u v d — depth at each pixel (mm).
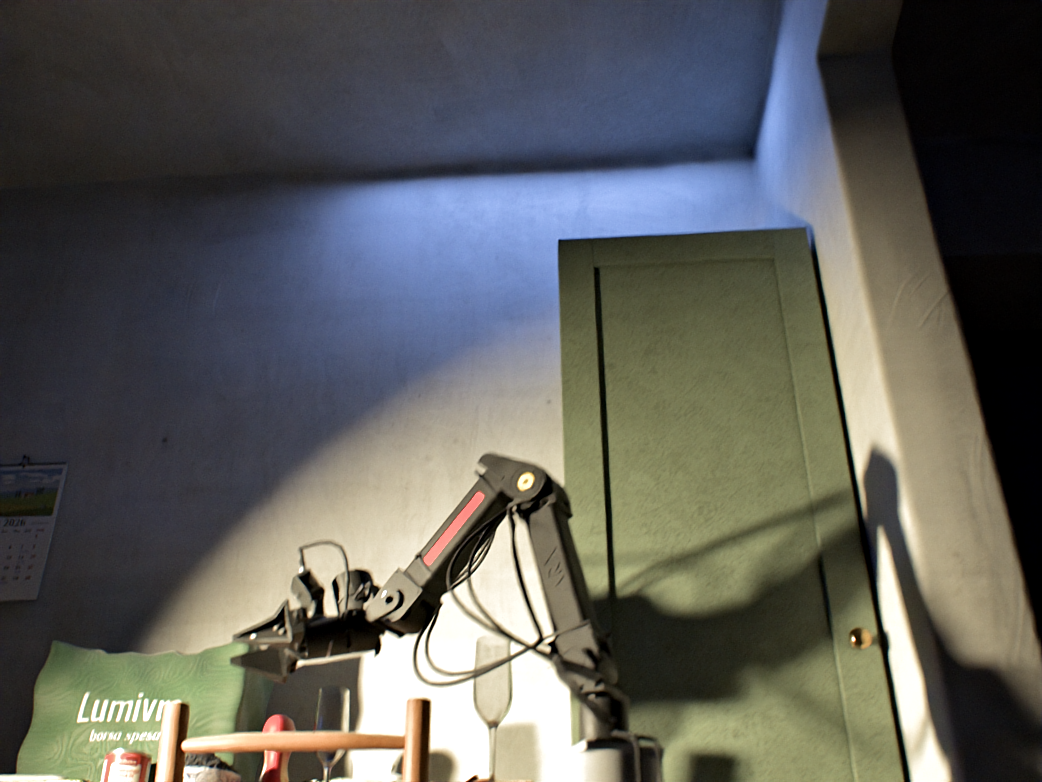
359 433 2472
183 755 1477
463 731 2117
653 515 1865
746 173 2768
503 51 2538
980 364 2938
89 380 2605
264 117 2729
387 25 2484
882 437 1698
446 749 2102
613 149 2822
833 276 1999
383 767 2092
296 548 2344
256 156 2849
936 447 1634
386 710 2146
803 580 1786
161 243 2800
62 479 2459
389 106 2693
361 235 2764
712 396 1974
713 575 1802
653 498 1881
